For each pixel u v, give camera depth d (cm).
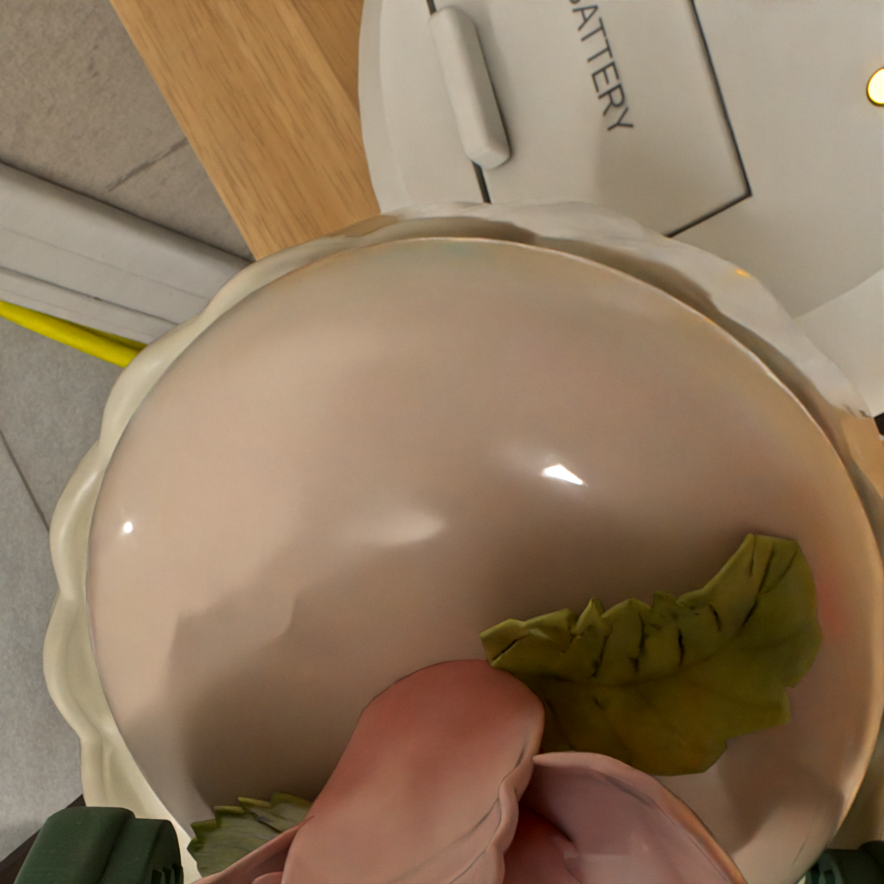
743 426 10.9
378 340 11.0
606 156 23.8
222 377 11.7
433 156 25.4
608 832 10.9
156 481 12.2
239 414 11.6
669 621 10.7
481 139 24.1
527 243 12.6
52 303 78.5
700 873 10.5
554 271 11.2
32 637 173.4
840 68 21.8
